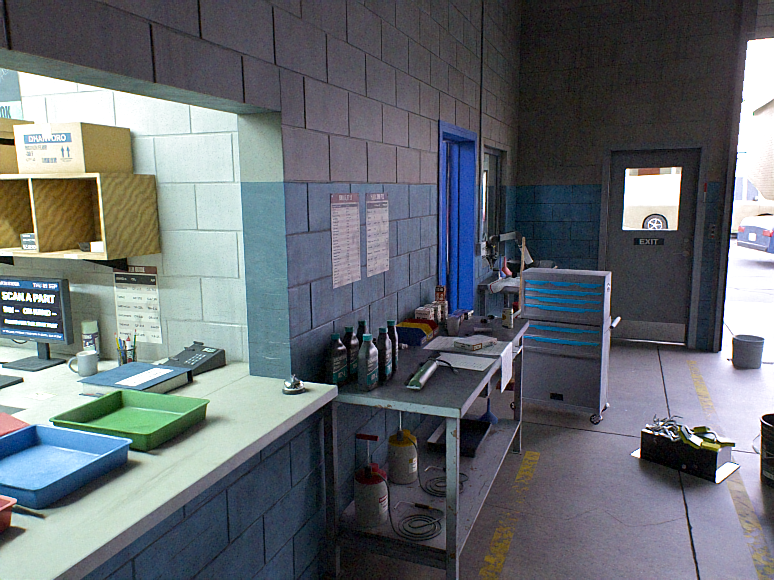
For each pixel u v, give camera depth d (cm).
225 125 248.9
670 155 640.7
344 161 272.4
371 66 295.2
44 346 285.2
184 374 233.0
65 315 272.2
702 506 329.1
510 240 670.1
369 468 268.0
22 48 128.6
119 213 248.4
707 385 527.1
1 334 288.8
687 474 365.2
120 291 283.4
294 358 239.1
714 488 348.5
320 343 259.2
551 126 665.1
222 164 252.4
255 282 237.1
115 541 131.6
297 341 240.6
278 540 234.8
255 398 216.6
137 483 155.0
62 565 122.0
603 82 639.6
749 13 580.1
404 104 340.0
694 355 620.6
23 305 280.3
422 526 268.0
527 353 458.8
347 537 266.2
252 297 238.7
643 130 632.3
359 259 292.3
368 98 294.7
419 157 368.4
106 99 269.8
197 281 266.3
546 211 680.4
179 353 259.7
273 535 231.1
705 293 633.6
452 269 514.1
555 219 678.0
